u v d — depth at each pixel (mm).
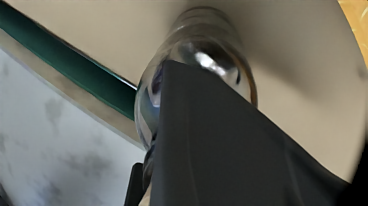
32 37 172
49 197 167
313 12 98
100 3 143
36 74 138
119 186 136
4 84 151
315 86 105
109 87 159
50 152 150
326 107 103
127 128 131
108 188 139
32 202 180
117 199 139
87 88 150
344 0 73
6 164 178
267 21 111
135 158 126
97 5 144
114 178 135
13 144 165
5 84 151
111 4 141
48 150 150
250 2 112
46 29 162
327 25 95
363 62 85
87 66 170
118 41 145
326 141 106
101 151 133
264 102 120
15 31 169
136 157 125
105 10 143
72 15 152
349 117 95
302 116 111
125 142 126
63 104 135
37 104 143
